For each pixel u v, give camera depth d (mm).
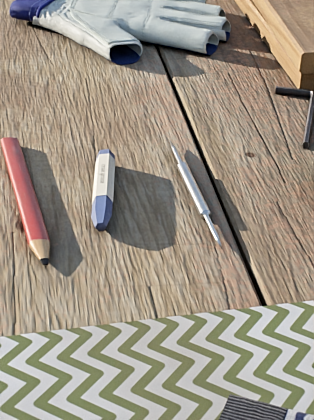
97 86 792
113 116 744
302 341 508
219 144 711
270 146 711
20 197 618
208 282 557
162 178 662
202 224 612
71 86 790
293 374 485
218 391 471
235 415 454
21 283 549
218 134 725
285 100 784
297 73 799
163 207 629
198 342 503
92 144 702
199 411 459
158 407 460
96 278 556
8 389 467
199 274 564
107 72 818
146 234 599
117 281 554
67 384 471
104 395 466
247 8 940
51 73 811
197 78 815
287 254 586
